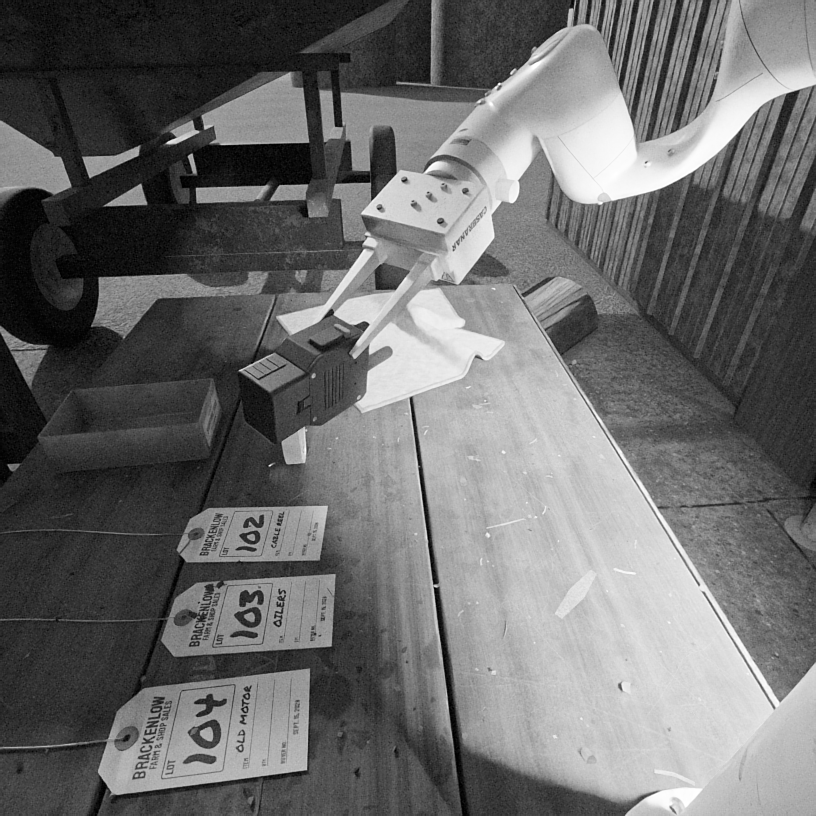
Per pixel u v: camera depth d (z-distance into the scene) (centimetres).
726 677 33.1
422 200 43.0
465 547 42.1
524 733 30.5
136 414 56.7
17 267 207.9
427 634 35.9
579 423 55.8
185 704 31.9
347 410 58.3
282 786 28.4
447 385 62.4
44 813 27.3
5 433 166.6
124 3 157.7
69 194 204.6
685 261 230.9
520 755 29.5
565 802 27.6
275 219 228.2
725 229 203.1
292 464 50.8
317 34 178.5
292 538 42.9
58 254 243.2
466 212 40.9
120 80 201.0
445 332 73.2
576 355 192.0
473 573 40.0
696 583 39.5
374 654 34.7
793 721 14.1
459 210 41.0
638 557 41.1
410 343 70.5
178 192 400.7
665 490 165.0
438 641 35.5
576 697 32.2
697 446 183.0
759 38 30.8
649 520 44.3
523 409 58.1
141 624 36.6
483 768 29.0
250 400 37.7
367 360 42.7
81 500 46.9
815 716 13.0
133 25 168.4
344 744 30.2
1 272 204.2
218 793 28.1
